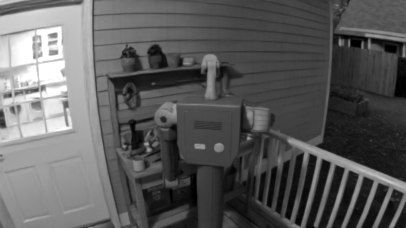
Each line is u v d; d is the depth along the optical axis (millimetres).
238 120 1084
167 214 1947
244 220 2232
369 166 3036
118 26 1682
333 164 1538
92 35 1590
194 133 1141
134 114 1898
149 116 1979
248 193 2268
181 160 1687
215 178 1207
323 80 3537
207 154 1160
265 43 2607
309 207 1759
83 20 1562
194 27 2067
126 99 1770
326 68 3537
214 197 1241
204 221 1298
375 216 1997
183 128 1146
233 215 2314
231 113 1080
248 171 2220
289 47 2862
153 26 1843
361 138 4031
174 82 2039
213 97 1151
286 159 3388
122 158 1691
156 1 1806
